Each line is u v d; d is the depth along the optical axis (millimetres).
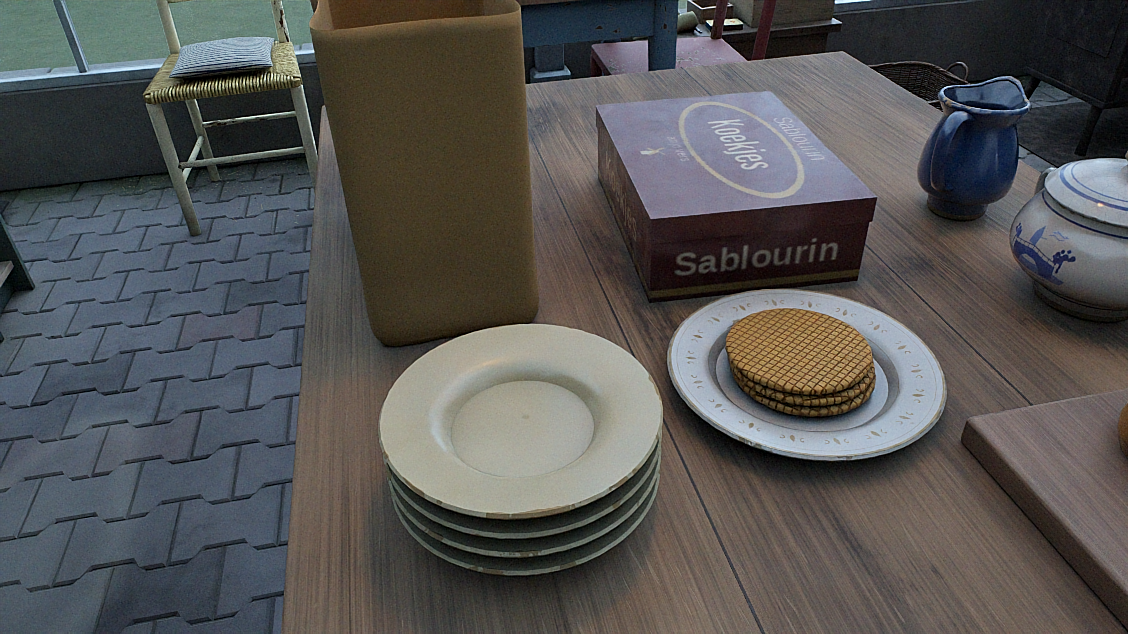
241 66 2379
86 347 2095
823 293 529
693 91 880
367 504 415
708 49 2470
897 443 416
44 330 2164
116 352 2074
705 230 526
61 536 1589
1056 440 411
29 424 1861
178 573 1510
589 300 559
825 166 570
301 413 473
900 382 461
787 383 441
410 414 387
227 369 2001
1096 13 2680
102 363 2037
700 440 445
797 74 913
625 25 2040
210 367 2020
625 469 352
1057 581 365
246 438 1799
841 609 357
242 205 2725
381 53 417
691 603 362
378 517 407
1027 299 544
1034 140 2938
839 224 538
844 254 554
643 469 367
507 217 482
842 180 551
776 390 446
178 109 2831
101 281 2356
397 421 382
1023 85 3399
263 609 1440
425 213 473
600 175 699
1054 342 505
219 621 1423
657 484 393
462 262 497
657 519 401
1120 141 2908
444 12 609
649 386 396
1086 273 485
